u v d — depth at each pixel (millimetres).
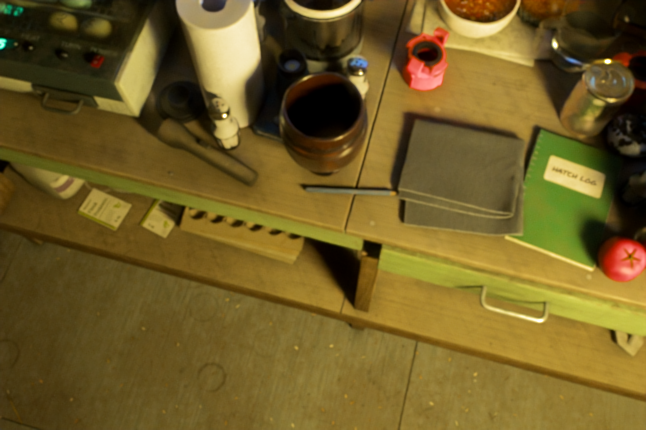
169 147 992
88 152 990
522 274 907
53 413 1655
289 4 925
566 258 905
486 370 1689
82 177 1079
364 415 1646
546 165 964
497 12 1025
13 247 1838
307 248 1577
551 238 917
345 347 1716
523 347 1475
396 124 1005
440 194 940
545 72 1042
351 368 1694
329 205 951
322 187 963
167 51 1065
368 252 1047
